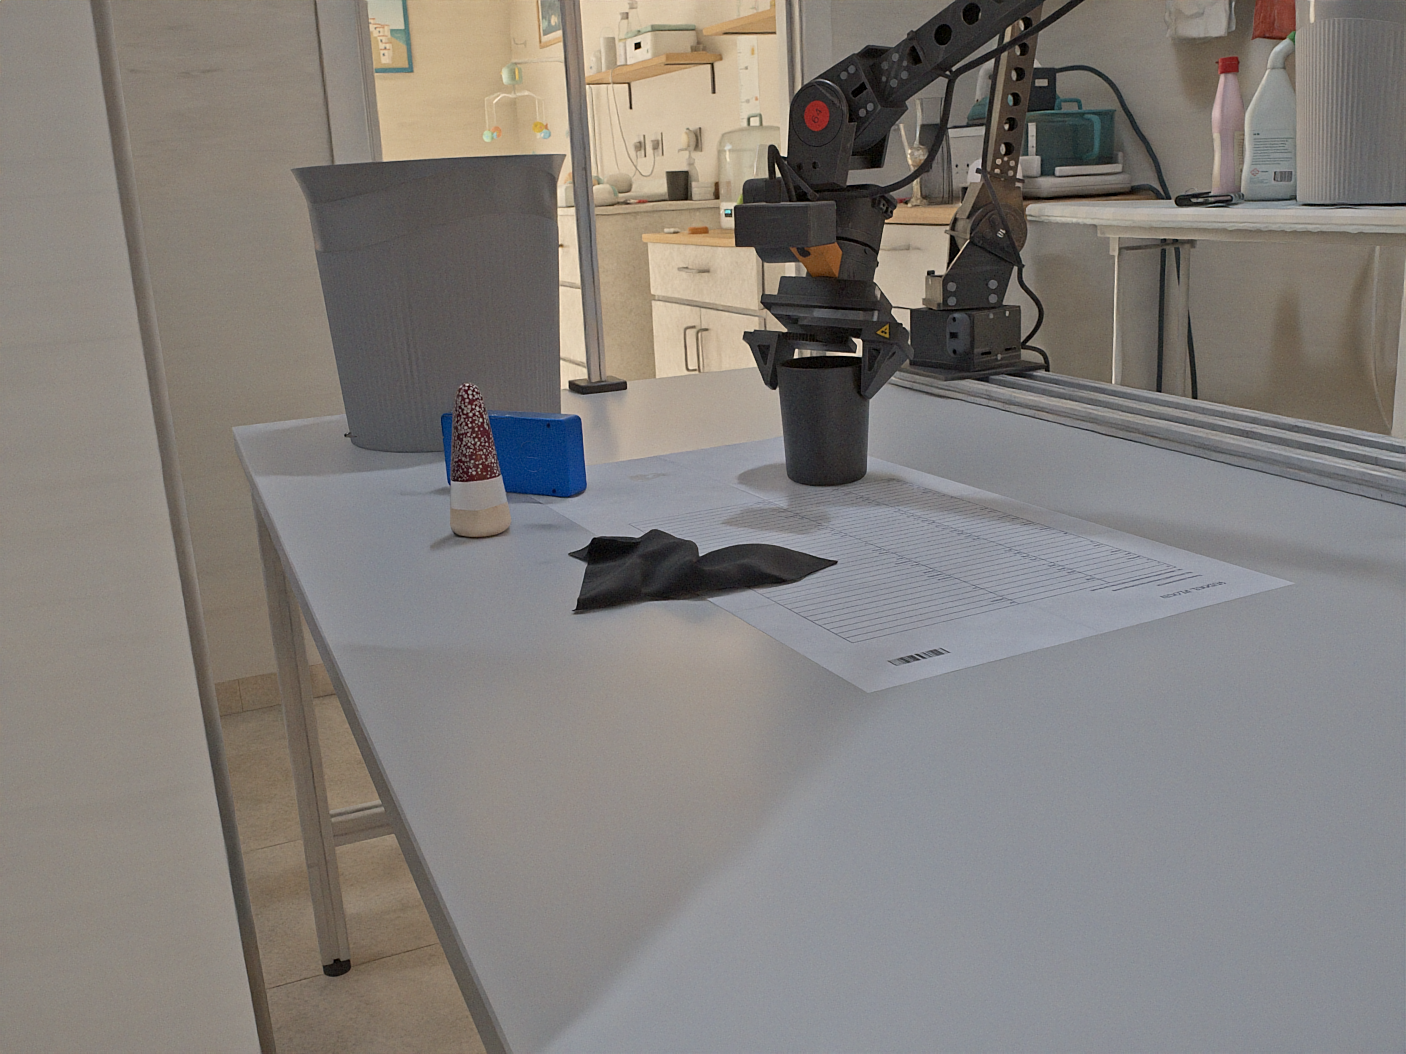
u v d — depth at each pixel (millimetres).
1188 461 1110
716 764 586
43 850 261
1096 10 2639
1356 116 1632
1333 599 754
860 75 1032
